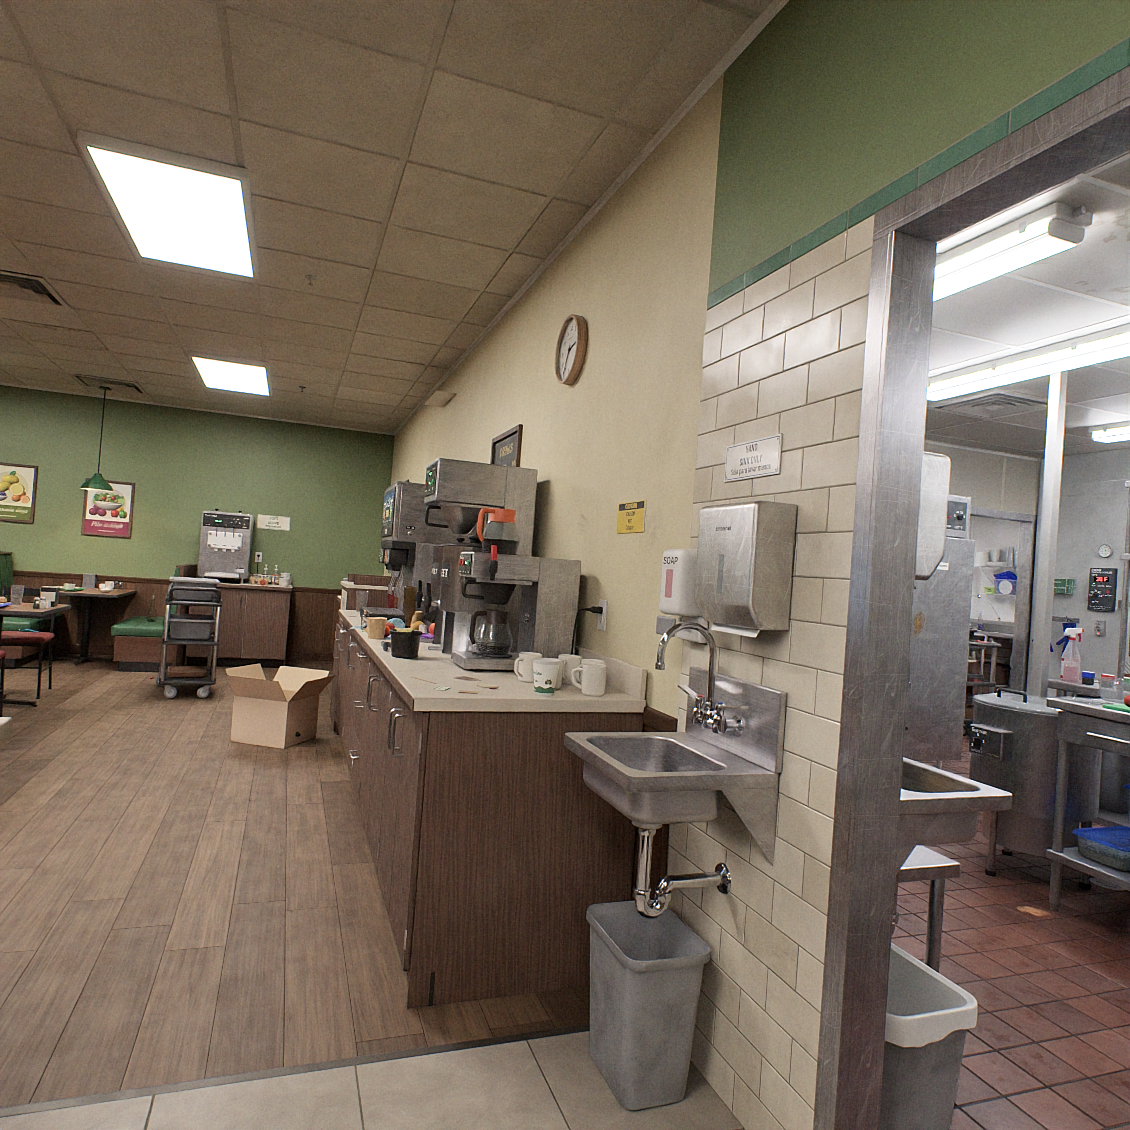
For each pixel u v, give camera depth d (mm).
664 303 2547
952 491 6387
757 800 1756
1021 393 4681
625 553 2692
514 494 3507
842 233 1712
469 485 3435
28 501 8123
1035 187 1355
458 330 5077
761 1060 1764
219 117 2764
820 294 1770
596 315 3140
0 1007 2057
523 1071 1953
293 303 4773
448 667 2853
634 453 2684
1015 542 10277
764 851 1764
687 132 2482
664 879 1901
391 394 7197
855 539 1590
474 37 2247
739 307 2098
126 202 3411
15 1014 2031
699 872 2073
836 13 1795
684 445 2341
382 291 4441
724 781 1713
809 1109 1600
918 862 2129
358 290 4454
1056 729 3452
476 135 2758
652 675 2427
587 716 2369
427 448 6972
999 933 2979
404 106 2614
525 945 2307
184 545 8643
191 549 8668
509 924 2289
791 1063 1664
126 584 8445
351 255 3943
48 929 2481
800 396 1811
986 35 1380
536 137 2742
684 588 2093
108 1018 2044
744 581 1759
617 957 1856
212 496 8737
